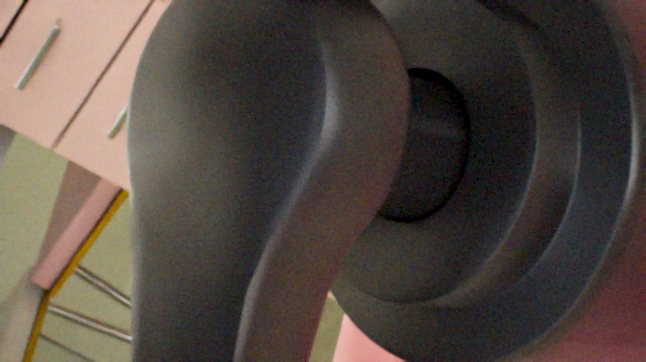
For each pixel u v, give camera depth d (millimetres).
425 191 122
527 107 119
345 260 130
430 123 120
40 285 2640
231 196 110
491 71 121
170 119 115
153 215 116
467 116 124
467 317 127
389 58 110
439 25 125
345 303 136
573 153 121
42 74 2150
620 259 120
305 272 111
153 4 2077
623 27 121
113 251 3554
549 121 119
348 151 107
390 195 120
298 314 112
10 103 2181
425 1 127
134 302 118
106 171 2239
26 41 2120
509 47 120
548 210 120
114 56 2148
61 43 2119
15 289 2717
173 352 115
